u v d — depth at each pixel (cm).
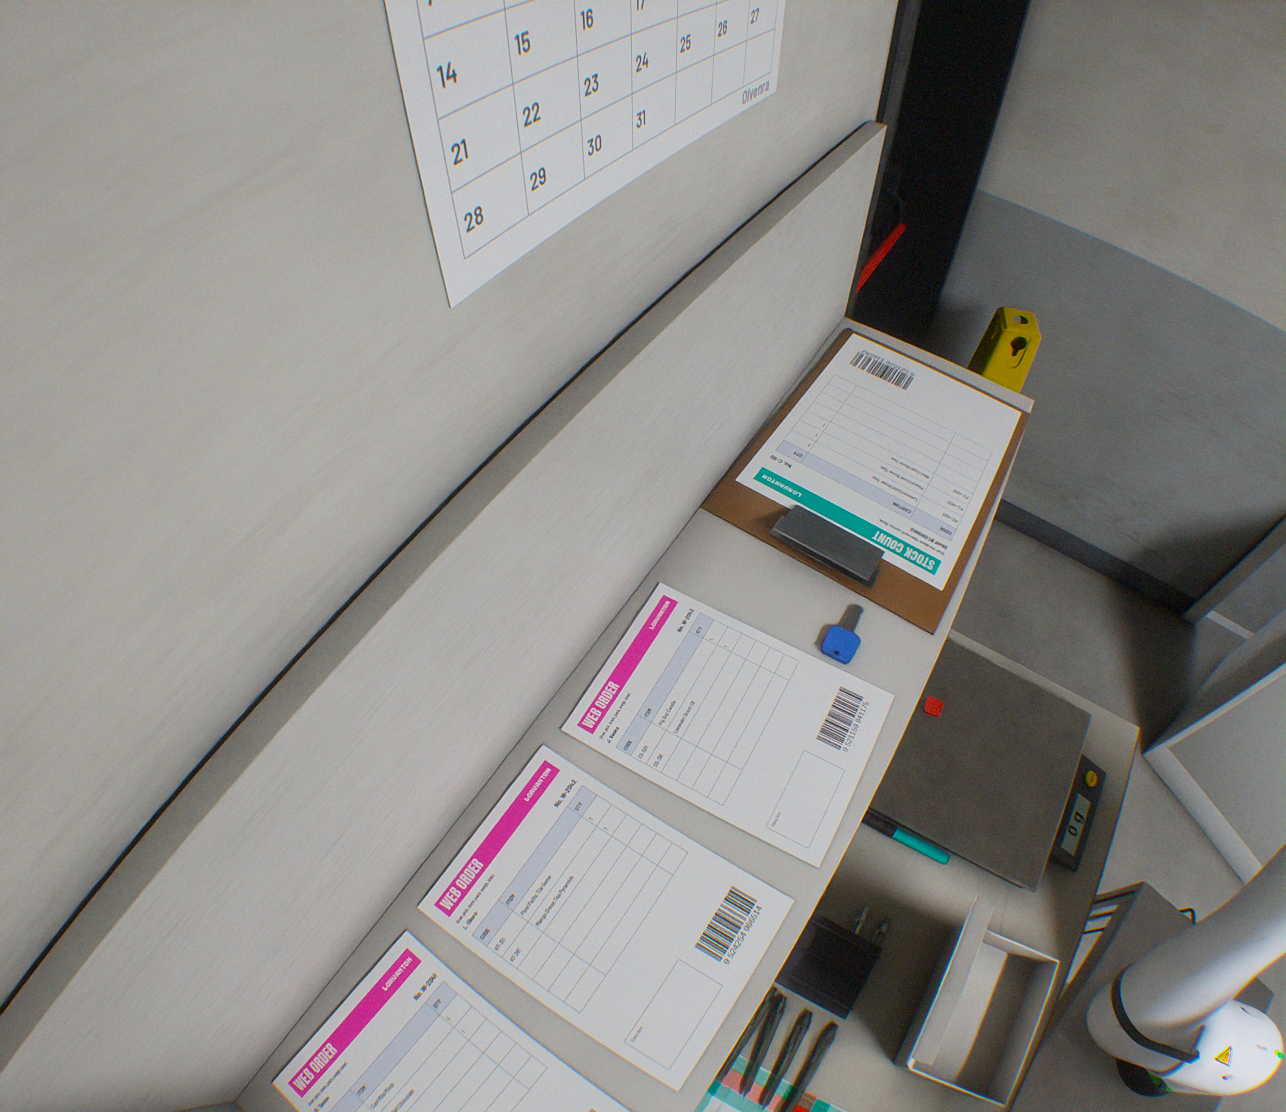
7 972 17.5
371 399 25.4
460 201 24.2
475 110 22.4
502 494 32.8
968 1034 72.1
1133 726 96.9
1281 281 124.9
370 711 30.7
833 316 74.8
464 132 22.5
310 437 23.5
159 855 22.0
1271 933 51.1
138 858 21.8
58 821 18.7
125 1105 23.0
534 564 39.2
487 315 29.1
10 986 17.7
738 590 57.5
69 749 18.5
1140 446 179.9
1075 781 89.1
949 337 196.0
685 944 41.2
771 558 59.4
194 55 13.3
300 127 17.2
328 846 32.2
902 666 53.3
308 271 20.1
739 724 50.5
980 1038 71.6
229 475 20.9
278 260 18.9
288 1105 33.4
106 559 17.7
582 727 50.3
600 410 37.6
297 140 17.3
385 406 26.2
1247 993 80.0
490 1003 38.7
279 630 26.2
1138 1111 71.9
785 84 42.6
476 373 30.3
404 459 28.7
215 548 21.6
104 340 15.1
